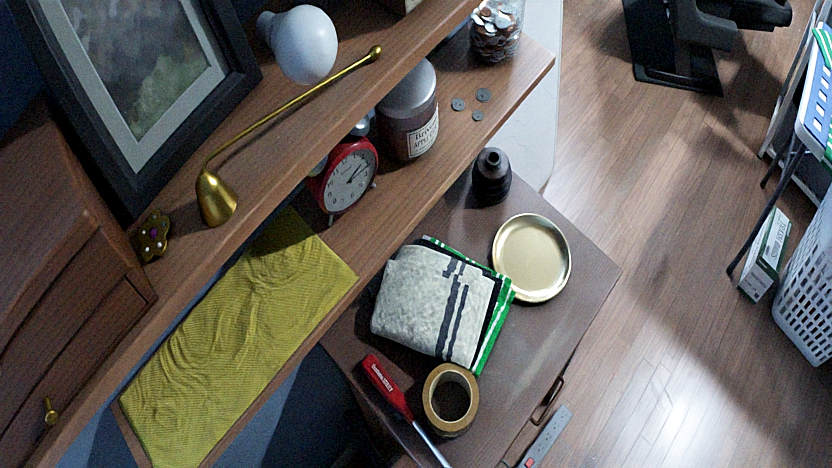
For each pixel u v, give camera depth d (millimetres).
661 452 1518
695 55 2209
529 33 1421
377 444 1594
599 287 1006
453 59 824
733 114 2070
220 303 670
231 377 625
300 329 646
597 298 996
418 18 490
